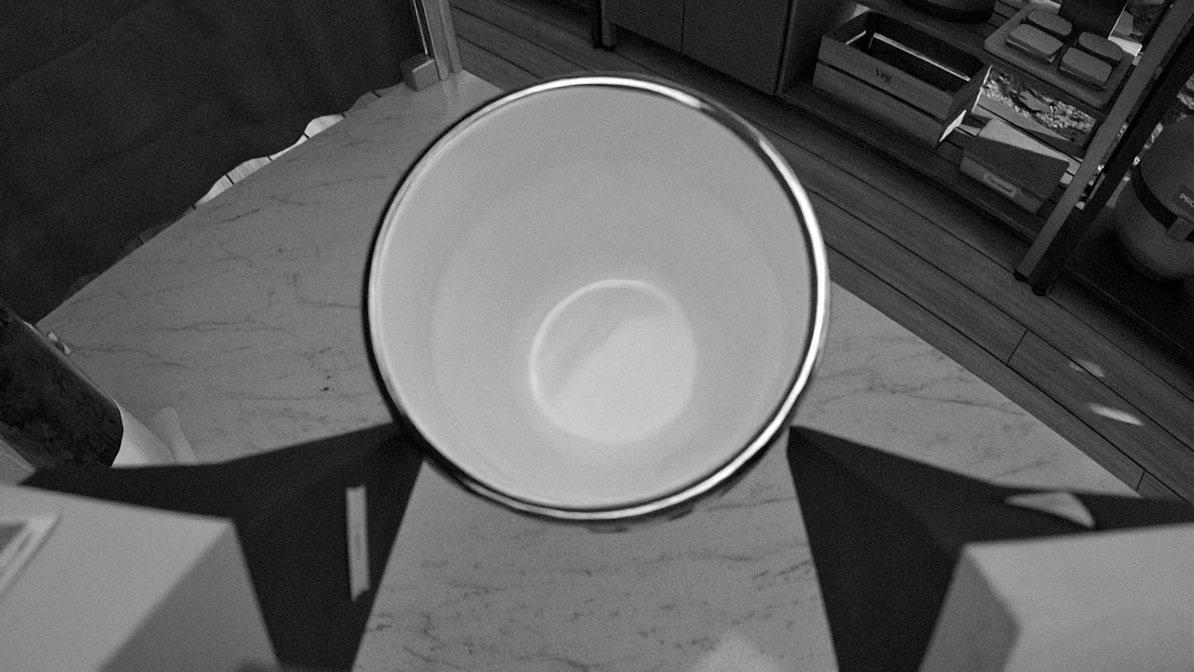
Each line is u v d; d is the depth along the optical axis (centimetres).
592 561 34.3
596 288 17.1
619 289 17.0
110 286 50.1
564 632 32.0
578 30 225.4
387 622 32.7
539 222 14.3
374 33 59.6
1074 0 118.8
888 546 6.6
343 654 7.7
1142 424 116.4
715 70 203.6
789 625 31.3
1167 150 109.0
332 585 7.5
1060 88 109.4
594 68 207.9
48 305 48.6
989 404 38.1
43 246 46.8
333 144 59.3
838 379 40.2
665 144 11.2
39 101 40.4
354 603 8.2
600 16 206.7
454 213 11.6
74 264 50.0
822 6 157.1
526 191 13.2
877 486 7.1
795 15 150.5
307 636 6.8
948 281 144.2
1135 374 124.1
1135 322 132.8
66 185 45.3
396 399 9.0
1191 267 114.3
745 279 13.2
